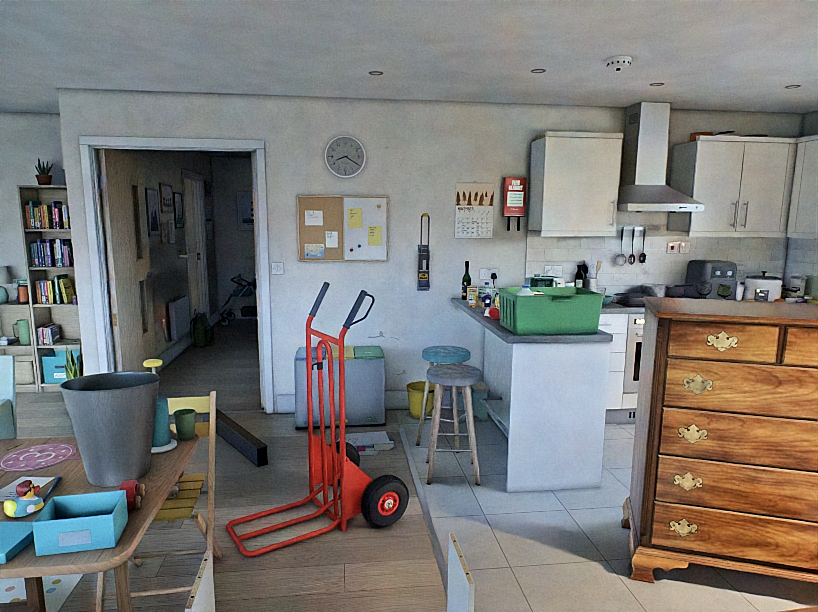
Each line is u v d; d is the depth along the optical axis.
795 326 2.107
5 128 4.793
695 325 2.194
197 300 7.812
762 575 2.450
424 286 4.410
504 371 4.007
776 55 2.969
